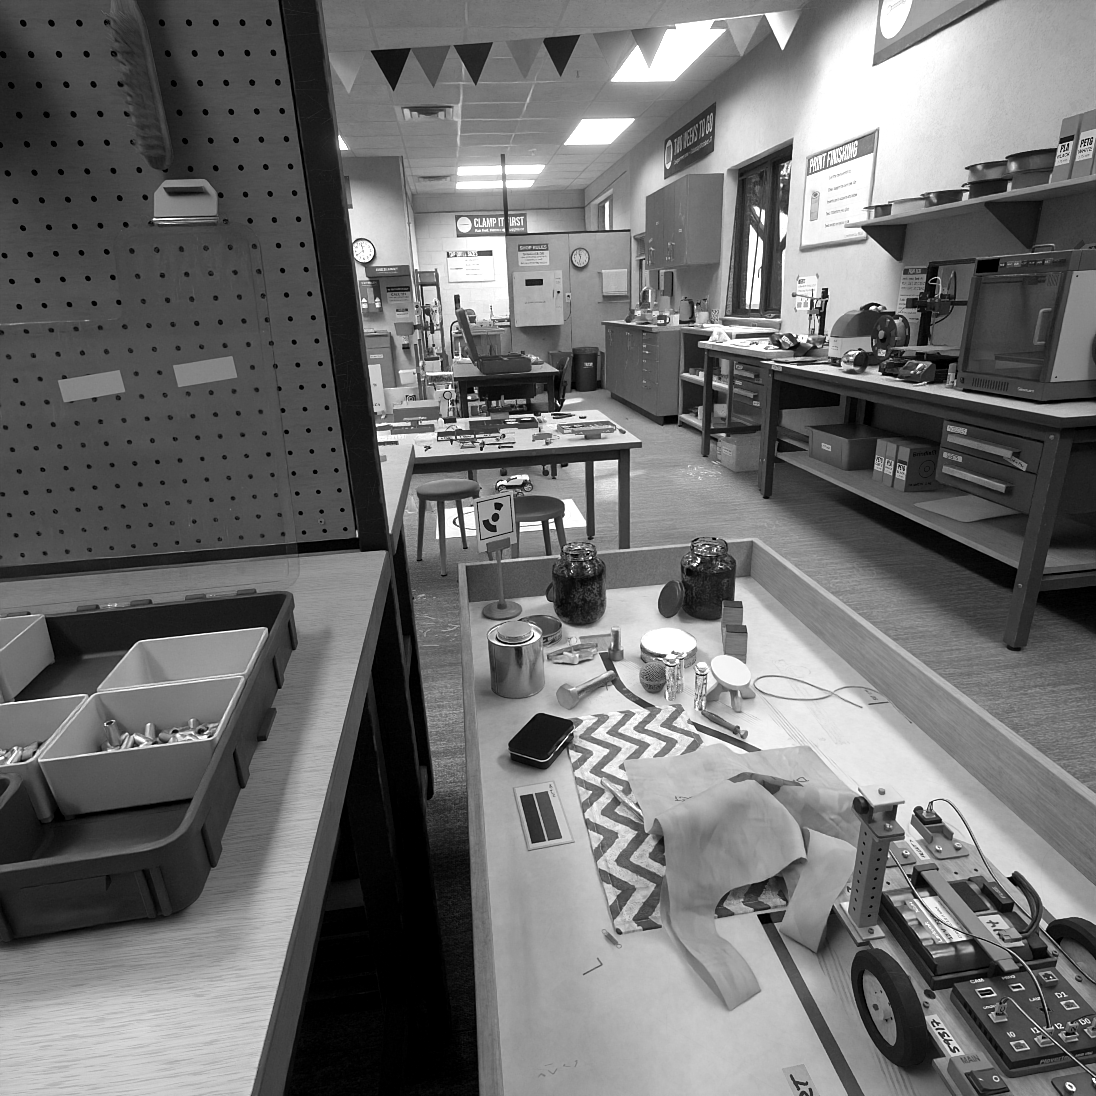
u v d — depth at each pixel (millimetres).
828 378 3214
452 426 3040
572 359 9344
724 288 6125
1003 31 2909
